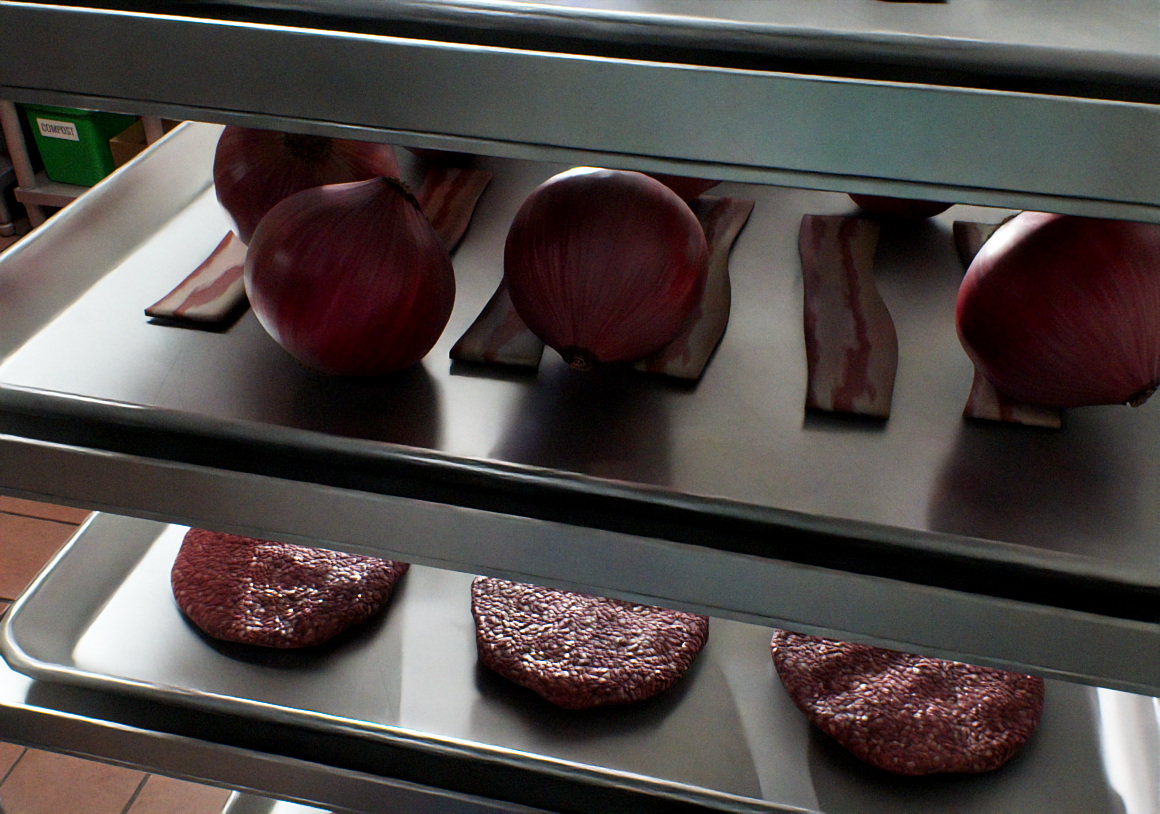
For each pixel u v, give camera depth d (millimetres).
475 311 448
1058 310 347
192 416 348
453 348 416
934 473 369
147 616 493
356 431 382
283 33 250
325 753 437
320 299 364
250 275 377
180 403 394
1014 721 439
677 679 458
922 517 351
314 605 482
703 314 441
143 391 400
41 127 2864
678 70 234
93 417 355
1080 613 293
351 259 363
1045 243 352
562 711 453
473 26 255
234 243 481
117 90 267
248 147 427
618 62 237
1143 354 353
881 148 234
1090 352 350
